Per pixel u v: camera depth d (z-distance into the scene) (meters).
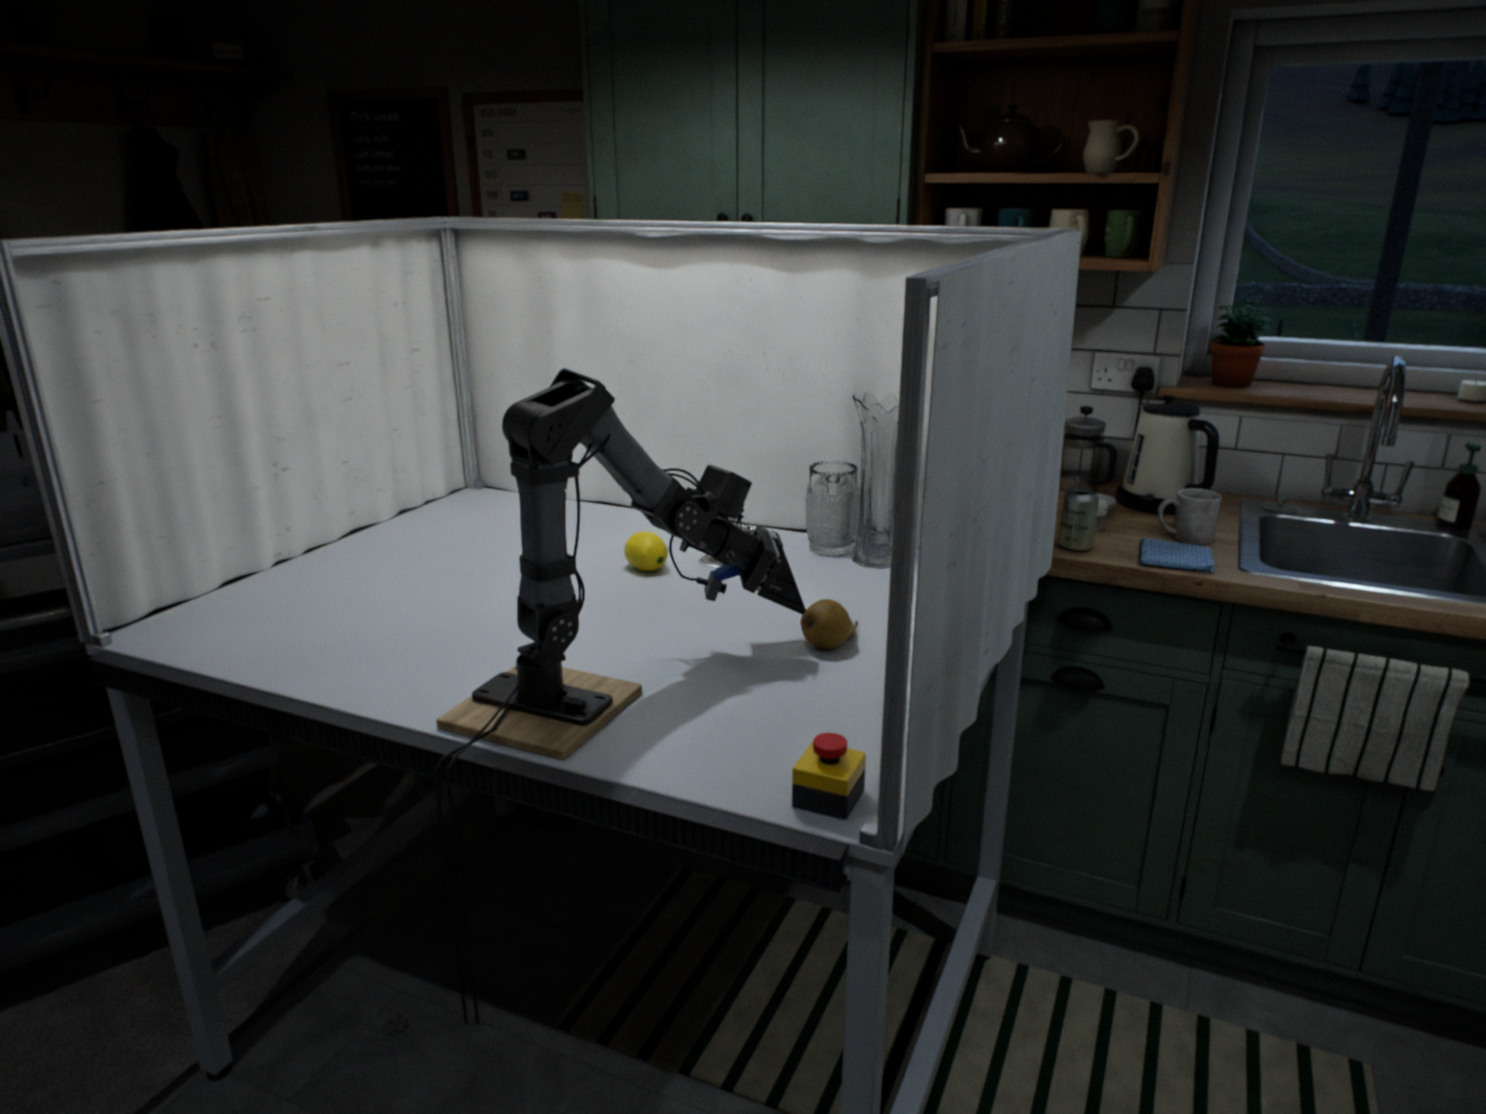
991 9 2.135
